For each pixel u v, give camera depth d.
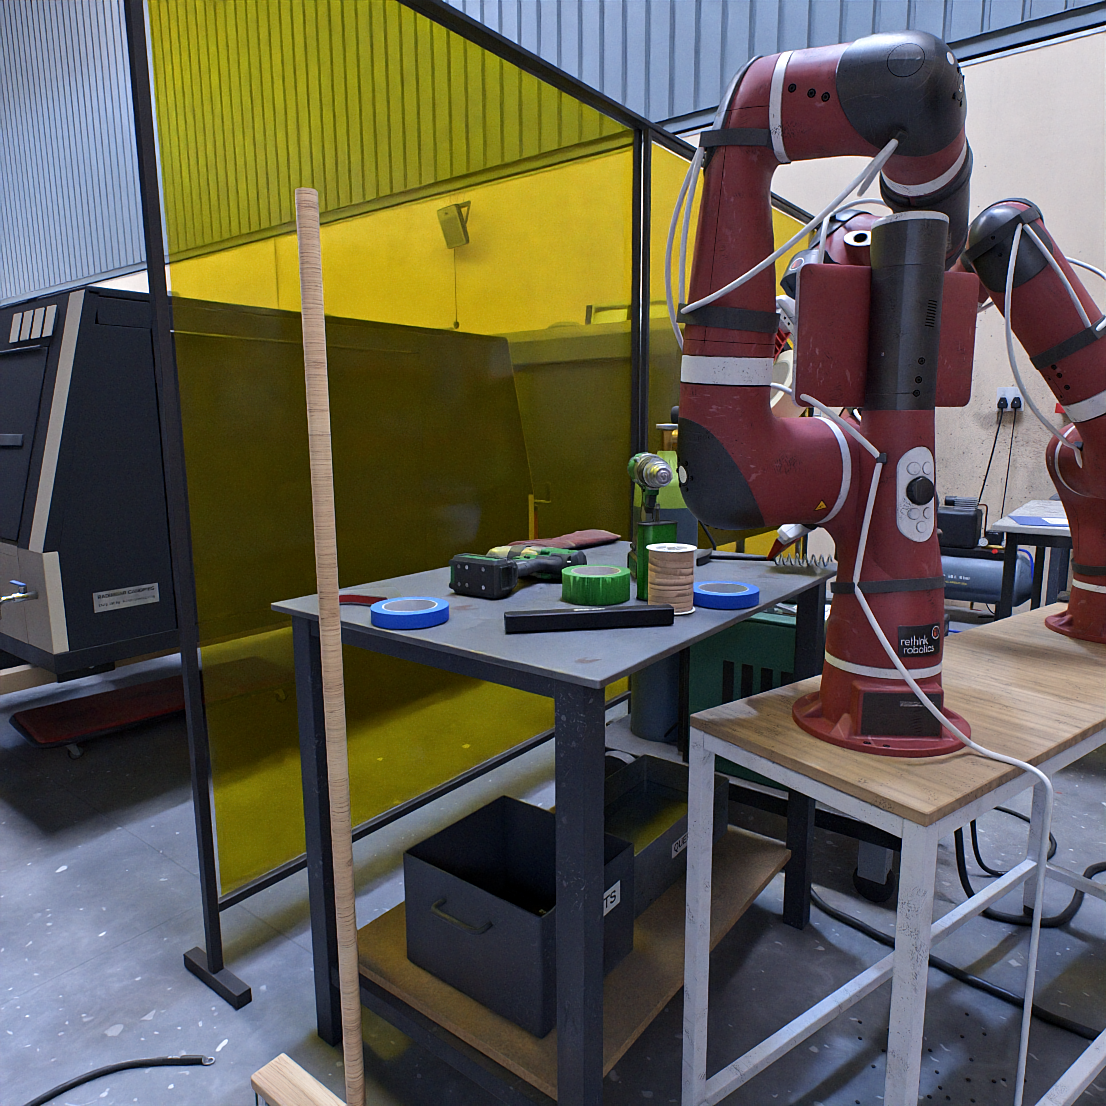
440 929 1.275
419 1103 1.265
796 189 4.859
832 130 0.787
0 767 2.518
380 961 1.338
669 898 1.510
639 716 2.217
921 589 0.906
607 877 1.270
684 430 0.930
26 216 11.752
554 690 0.961
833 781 0.852
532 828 1.475
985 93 4.194
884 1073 1.318
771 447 0.911
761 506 0.926
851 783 0.834
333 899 1.348
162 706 2.780
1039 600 3.017
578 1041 1.009
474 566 1.296
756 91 0.804
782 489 0.922
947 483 4.559
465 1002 1.242
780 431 0.926
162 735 2.770
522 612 1.088
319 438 0.922
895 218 0.869
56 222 11.160
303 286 0.895
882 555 0.919
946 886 1.845
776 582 1.411
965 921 1.534
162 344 1.331
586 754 0.945
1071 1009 1.458
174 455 1.365
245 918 1.741
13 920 1.739
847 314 0.908
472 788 2.354
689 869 1.058
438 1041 1.198
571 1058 1.021
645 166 2.411
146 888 1.856
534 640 1.045
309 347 0.905
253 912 1.763
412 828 2.124
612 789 1.754
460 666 1.058
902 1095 0.820
